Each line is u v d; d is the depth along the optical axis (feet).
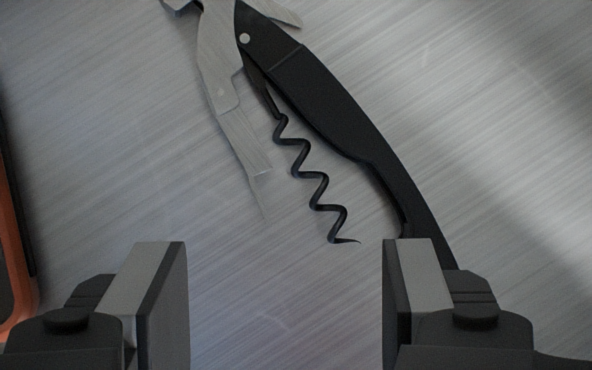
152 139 1.050
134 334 0.451
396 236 1.069
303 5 1.062
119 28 1.048
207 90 1.010
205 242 1.054
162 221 1.051
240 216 1.057
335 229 1.028
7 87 1.039
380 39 1.068
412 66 1.071
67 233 1.043
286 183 1.061
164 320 0.491
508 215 1.078
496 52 1.078
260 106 1.059
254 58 1.017
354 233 1.066
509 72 1.079
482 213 1.076
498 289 1.078
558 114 1.083
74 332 0.419
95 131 1.046
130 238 1.048
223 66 1.011
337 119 1.020
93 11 1.046
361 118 1.022
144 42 1.049
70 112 1.044
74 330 0.419
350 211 1.066
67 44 1.044
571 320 1.084
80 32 1.045
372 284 1.067
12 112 1.039
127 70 1.048
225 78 1.011
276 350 1.060
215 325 1.055
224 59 1.011
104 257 1.046
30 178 1.041
